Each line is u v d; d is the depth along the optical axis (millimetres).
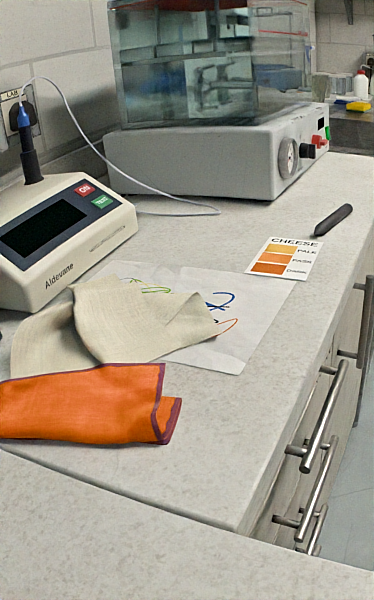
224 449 340
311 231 608
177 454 338
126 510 305
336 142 1420
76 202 551
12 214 492
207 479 321
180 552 281
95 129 859
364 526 1298
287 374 395
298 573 267
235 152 640
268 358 411
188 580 267
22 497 315
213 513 301
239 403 373
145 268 549
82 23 681
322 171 831
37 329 432
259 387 385
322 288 494
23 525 298
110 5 536
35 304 482
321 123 830
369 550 1241
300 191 738
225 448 340
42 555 281
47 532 294
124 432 343
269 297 482
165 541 287
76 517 302
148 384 382
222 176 676
